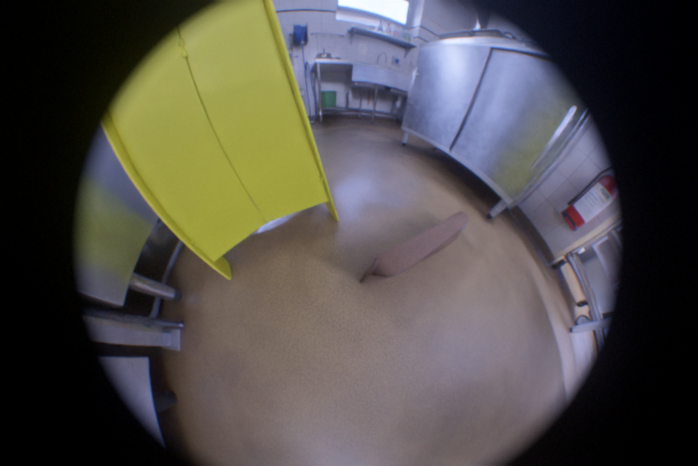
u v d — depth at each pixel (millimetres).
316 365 208
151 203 67
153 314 131
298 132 169
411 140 1167
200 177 122
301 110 136
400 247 253
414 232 411
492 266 343
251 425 93
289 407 143
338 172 598
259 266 324
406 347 231
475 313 258
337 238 385
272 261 336
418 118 659
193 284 264
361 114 1896
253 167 178
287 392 164
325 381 189
